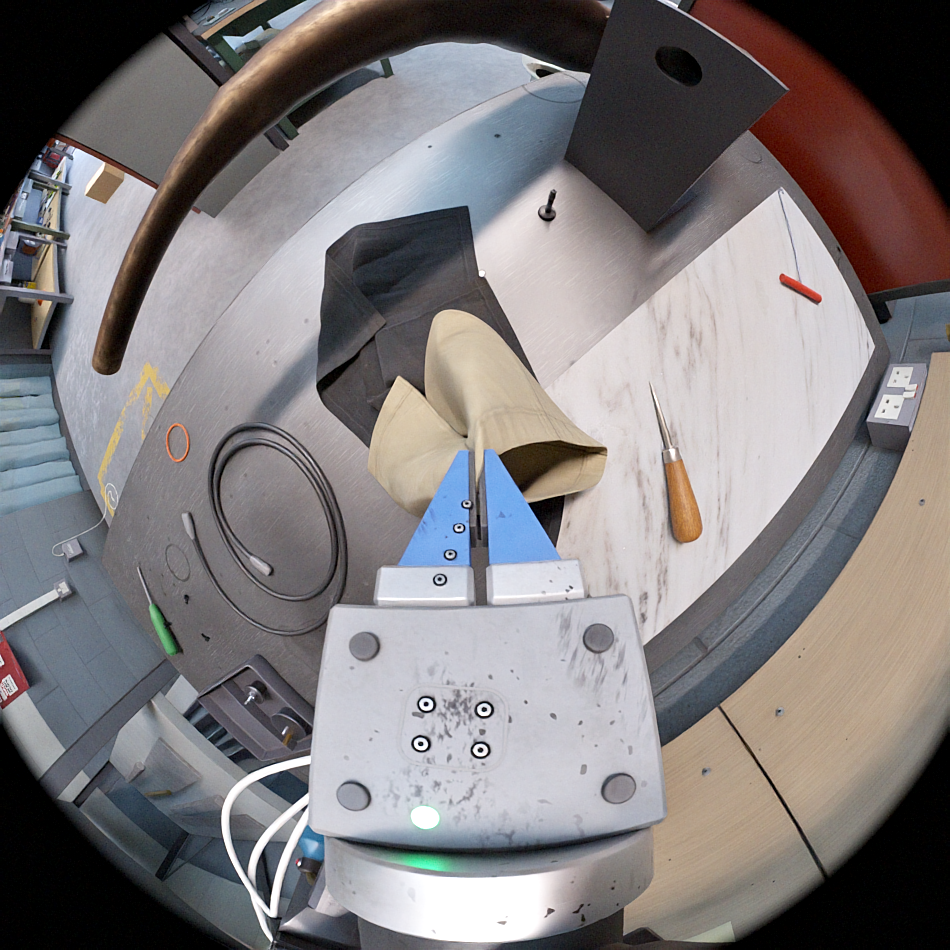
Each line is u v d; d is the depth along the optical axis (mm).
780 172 266
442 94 995
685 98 118
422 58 939
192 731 366
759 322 308
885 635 131
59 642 631
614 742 51
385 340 311
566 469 297
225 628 378
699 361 318
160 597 379
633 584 352
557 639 67
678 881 101
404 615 72
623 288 312
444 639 68
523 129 284
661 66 104
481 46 916
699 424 327
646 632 361
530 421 184
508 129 285
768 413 322
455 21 84
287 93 88
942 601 81
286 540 356
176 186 94
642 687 58
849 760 83
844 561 252
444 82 978
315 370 330
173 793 417
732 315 309
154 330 1170
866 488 273
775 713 185
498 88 983
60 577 827
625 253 306
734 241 294
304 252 312
